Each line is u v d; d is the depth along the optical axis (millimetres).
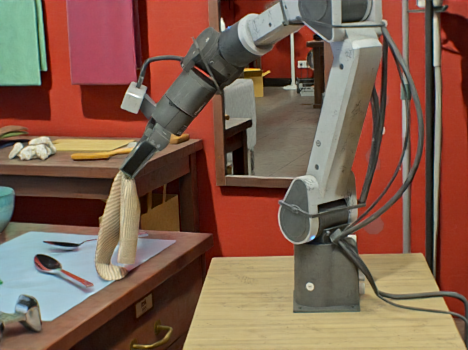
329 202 1247
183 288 1570
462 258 3037
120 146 3136
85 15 3212
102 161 2893
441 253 3058
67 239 1650
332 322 1207
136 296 1375
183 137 3194
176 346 1551
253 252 3288
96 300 1314
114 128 3381
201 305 1294
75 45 3253
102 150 3074
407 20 2847
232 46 1301
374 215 1192
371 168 1244
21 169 2900
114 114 3370
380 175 3079
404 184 1160
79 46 3246
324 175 1210
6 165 2916
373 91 1298
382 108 1209
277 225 3237
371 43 1155
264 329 1193
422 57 2958
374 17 1179
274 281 1389
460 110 2949
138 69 3234
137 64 3231
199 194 3316
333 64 1167
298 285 1267
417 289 1324
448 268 3060
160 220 3107
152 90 3300
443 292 1286
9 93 3504
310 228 1216
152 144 1326
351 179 1261
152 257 1520
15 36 3323
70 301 1309
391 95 3015
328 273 1247
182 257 1532
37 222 3571
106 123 3388
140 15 3261
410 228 2974
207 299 1319
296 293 1274
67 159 2954
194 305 1617
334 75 1169
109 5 3174
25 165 2892
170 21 3227
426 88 2649
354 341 1139
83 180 2859
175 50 3241
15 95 3496
